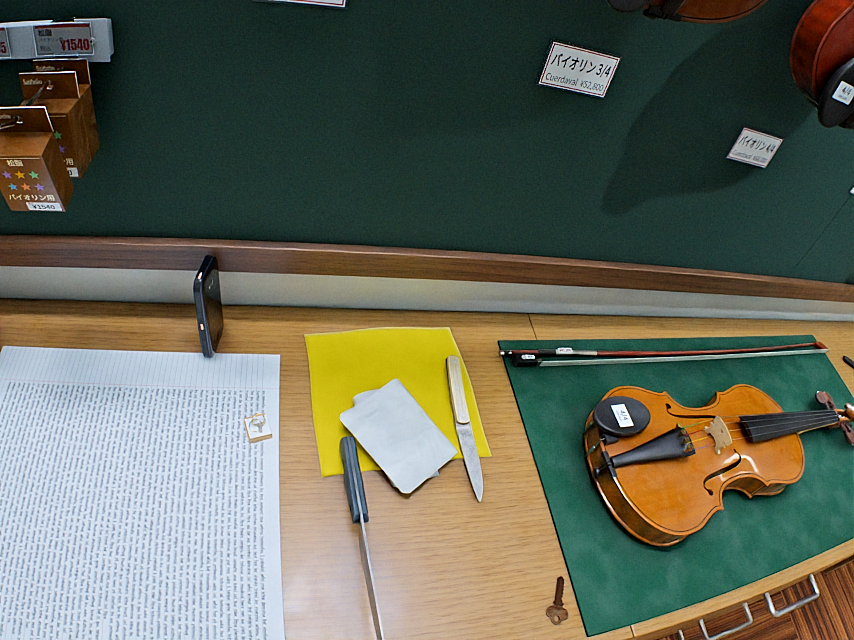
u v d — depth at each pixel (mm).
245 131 475
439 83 476
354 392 625
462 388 650
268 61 428
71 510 439
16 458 452
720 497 572
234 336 638
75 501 446
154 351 593
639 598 515
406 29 430
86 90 370
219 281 580
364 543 460
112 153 457
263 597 441
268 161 505
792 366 856
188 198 517
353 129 497
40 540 408
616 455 577
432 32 436
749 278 779
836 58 396
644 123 544
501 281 682
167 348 600
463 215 604
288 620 433
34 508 426
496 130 525
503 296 757
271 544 479
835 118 432
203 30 393
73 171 380
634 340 799
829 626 1300
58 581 389
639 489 557
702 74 504
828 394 792
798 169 629
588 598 506
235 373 602
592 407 689
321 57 436
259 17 396
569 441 643
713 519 604
